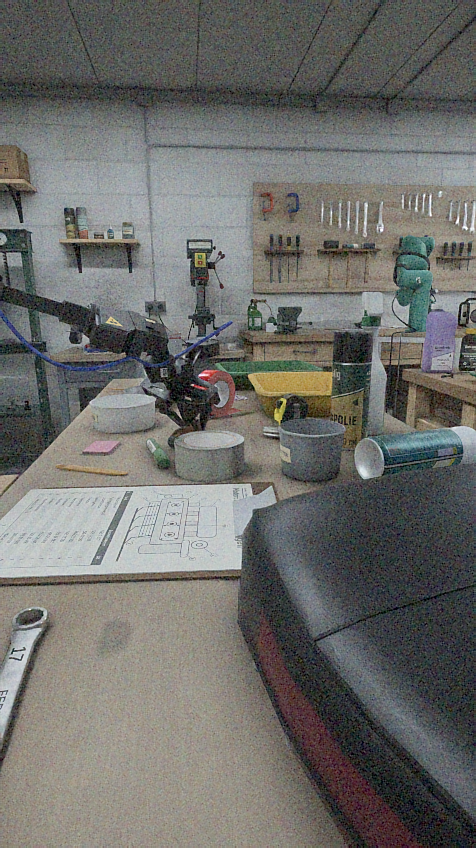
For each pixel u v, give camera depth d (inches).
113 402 39.48
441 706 7.68
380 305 32.35
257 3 83.63
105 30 91.30
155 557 17.78
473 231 131.45
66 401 112.25
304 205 126.11
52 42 95.25
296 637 9.84
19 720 11.04
